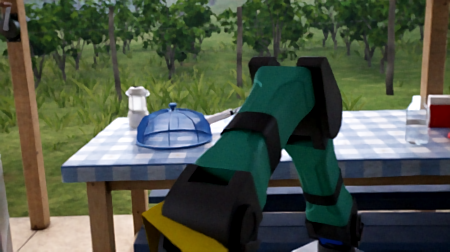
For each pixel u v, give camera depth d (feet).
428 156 5.330
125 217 10.249
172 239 1.327
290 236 5.835
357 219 2.583
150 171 5.461
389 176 5.337
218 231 1.315
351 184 5.633
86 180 5.508
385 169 5.333
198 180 1.501
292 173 5.396
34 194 9.679
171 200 1.404
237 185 1.378
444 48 8.721
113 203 11.325
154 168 5.456
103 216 5.776
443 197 7.131
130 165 5.467
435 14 8.602
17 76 9.173
